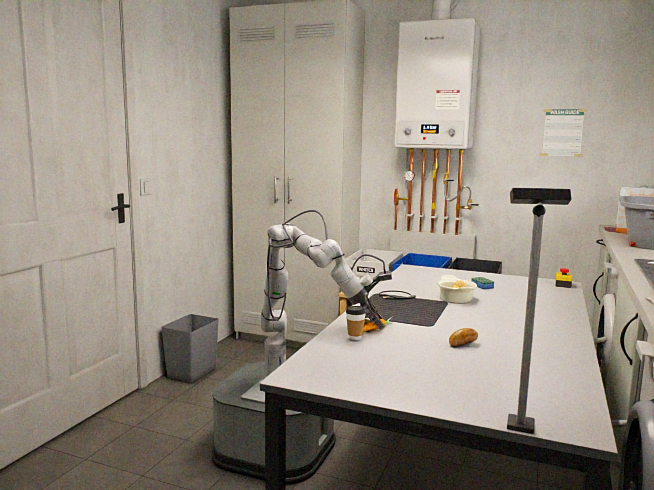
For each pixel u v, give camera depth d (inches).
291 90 131.89
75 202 100.06
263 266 142.67
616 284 102.34
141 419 107.33
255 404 89.24
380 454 96.75
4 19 84.50
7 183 87.24
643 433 56.99
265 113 135.41
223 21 138.20
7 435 90.83
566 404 56.16
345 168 132.55
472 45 118.18
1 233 86.83
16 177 88.62
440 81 121.60
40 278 94.71
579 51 120.62
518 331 77.37
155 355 124.31
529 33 123.71
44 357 96.91
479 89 129.55
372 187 143.17
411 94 124.40
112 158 107.35
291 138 133.91
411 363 65.78
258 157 138.09
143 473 90.26
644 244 96.84
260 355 139.56
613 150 121.29
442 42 120.11
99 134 104.00
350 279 75.32
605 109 120.58
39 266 94.33
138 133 113.35
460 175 131.12
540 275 131.24
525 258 131.88
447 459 95.56
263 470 88.84
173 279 128.09
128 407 111.95
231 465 91.04
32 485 86.73
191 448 97.67
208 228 139.60
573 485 88.91
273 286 88.38
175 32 121.51
